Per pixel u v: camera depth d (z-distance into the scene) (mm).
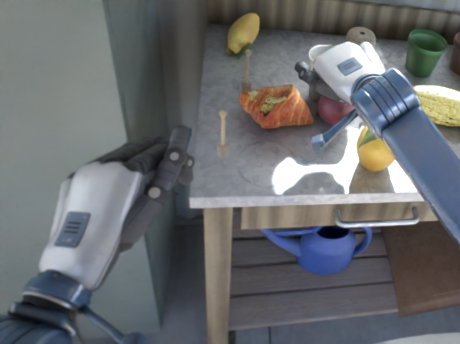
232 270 1408
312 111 1024
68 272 514
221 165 859
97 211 538
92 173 560
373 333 1600
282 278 1429
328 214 948
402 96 663
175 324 1467
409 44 1173
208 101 968
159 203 575
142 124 983
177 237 1675
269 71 1085
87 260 518
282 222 933
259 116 915
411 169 658
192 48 1247
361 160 917
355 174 924
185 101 1345
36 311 496
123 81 802
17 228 945
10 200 890
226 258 976
